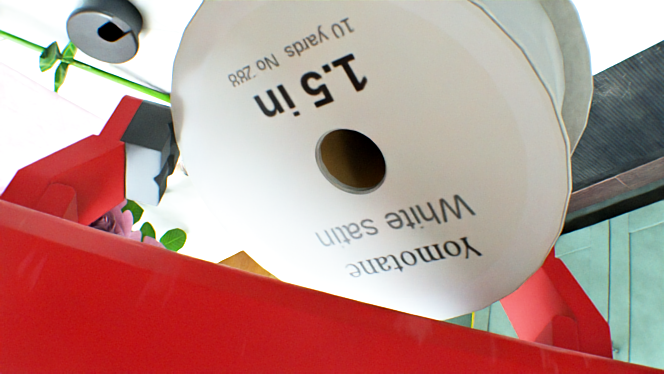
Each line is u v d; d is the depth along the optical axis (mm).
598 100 1785
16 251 107
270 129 138
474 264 136
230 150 145
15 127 682
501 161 121
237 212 155
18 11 517
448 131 122
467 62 113
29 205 123
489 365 113
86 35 490
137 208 753
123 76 573
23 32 540
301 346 108
